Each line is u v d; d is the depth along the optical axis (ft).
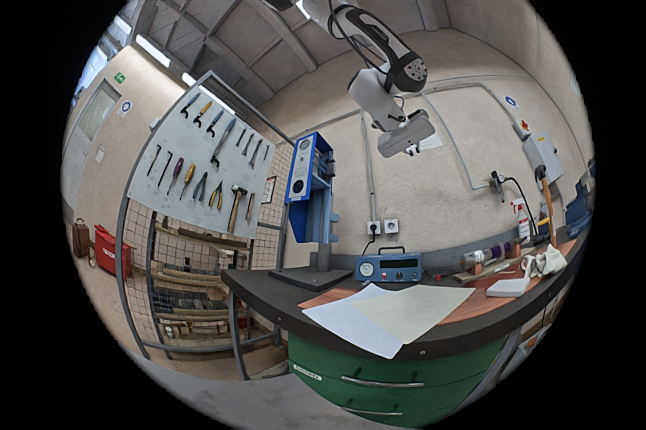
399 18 4.672
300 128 5.505
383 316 0.597
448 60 3.009
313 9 0.628
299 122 5.799
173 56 4.477
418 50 4.103
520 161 1.095
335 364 0.393
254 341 1.526
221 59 7.152
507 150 1.376
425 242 1.917
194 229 4.474
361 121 3.896
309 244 3.077
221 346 0.891
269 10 4.189
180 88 3.948
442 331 0.269
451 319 0.320
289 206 1.979
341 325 0.547
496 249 0.680
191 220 1.588
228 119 2.508
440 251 1.656
